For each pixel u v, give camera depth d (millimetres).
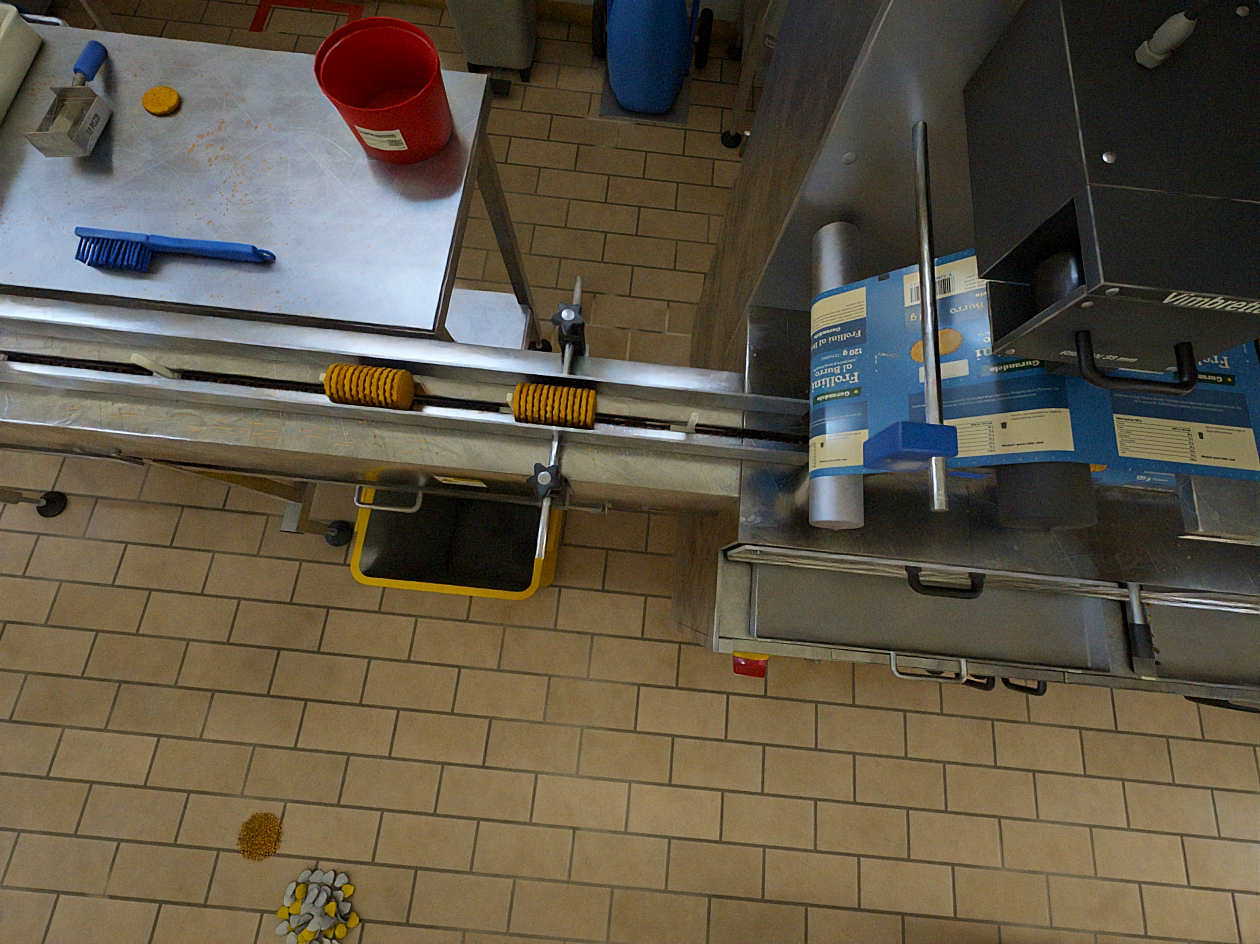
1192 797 1428
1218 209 285
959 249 592
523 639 1465
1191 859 1390
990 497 682
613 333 1715
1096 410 389
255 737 1378
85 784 1337
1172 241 278
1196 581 665
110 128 775
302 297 717
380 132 716
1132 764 1444
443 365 654
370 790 1358
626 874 1332
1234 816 1420
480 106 812
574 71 1987
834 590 817
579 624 1481
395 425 676
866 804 1393
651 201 1852
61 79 794
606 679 1447
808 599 812
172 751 1363
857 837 1373
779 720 1438
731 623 804
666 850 1349
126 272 717
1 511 1499
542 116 1928
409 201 763
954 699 1469
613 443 669
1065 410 388
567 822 1356
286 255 733
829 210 554
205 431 665
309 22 1998
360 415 659
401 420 662
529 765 1386
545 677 1443
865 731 1439
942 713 1458
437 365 656
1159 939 1341
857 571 772
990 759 1433
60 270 714
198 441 664
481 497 897
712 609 781
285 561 1494
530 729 1408
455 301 1391
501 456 671
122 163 760
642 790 1382
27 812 1317
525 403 638
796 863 1353
